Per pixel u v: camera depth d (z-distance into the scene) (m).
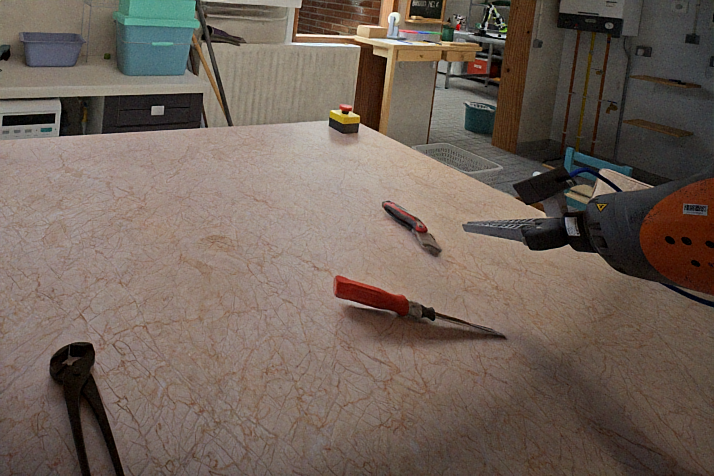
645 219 0.514
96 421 0.421
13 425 0.411
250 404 0.453
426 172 1.100
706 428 0.475
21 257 0.644
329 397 0.469
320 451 0.413
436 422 0.453
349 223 0.824
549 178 0.633
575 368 0.538
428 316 0.590
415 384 0.495
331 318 0.582
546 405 0.484
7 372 0.463
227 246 0.717
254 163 1.056
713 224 0.460
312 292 0.628
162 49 1.924
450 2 8.306
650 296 0.692
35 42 1.840
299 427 0.434
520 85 3.916
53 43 1.886
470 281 0.687
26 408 0.427
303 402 0.461
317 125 1.394
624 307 0.660
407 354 0.535
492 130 4.497
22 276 0.605
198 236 0.737
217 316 0.567
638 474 0.420
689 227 0.476
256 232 0.765
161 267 0.651
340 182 0.996
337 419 0.446
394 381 0.496
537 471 0.414
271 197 0.896
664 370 0.548
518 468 0.415
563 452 0.434
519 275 0.714
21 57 2.045
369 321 0.583
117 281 0.613
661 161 3.446
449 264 0.726
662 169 3.438
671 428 0.471
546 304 0.650
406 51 2.732
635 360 0.559
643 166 3.540
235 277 0.644
